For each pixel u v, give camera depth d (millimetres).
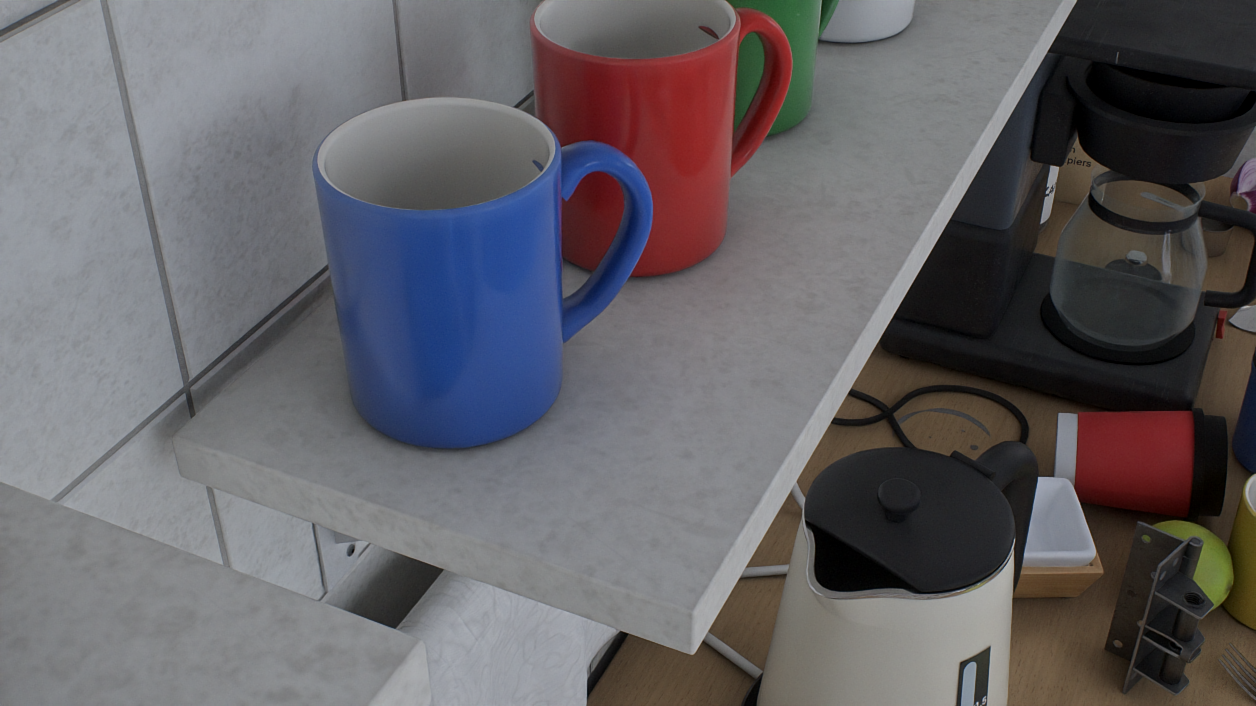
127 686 296
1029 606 1087
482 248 464
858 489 855
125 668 300
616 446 514
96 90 462
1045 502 1128
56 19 439
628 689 1025
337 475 502
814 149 686
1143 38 1107
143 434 525
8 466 468
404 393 496
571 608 474
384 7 596
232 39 515
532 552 472
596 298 538
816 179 663
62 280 469
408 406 499
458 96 668
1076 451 1139
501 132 515
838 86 739
